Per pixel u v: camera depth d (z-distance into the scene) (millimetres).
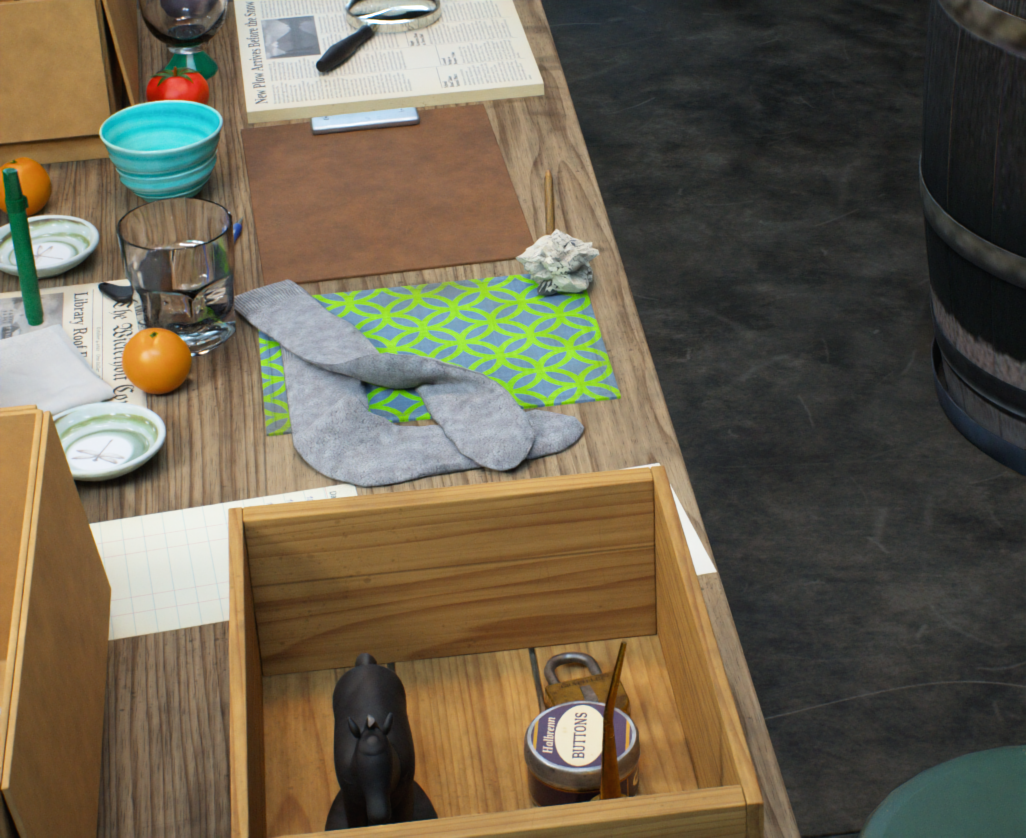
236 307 1953
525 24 2458
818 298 3694
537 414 1796
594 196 2120
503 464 1737
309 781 1445
